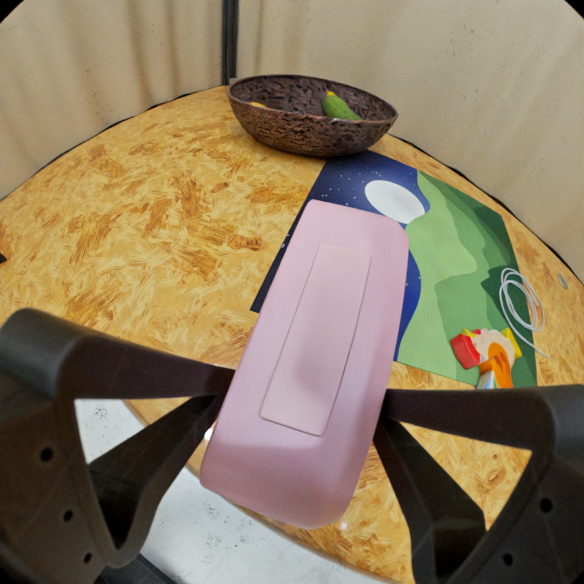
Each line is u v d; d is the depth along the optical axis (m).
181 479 0.140
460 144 0.414
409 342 0.231
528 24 0.157
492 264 0.312
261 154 0.367
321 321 0.078
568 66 0.159
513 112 0.287
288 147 0.340
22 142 0.259
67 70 0.243
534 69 0.204
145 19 0.287
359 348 0.076
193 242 0.263
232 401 0.070
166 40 0.359
